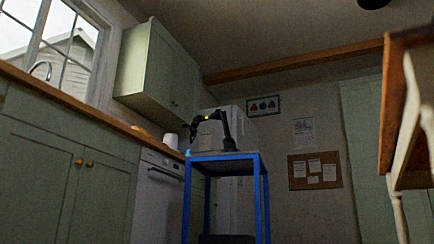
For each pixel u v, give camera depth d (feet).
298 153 13.460
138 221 6.276
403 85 3.262
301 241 12.177
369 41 11.580
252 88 15.235
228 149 7.173
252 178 11.459
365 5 9.636
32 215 4.320
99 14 8.888
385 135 4.638
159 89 9.271
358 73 13.518
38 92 4.650
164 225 7.058
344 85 12.259
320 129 13.442
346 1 9.867
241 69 13.489
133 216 6.166
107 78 8.759
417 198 9.990
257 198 6.028
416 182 6.437
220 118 8.105
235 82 14.727
